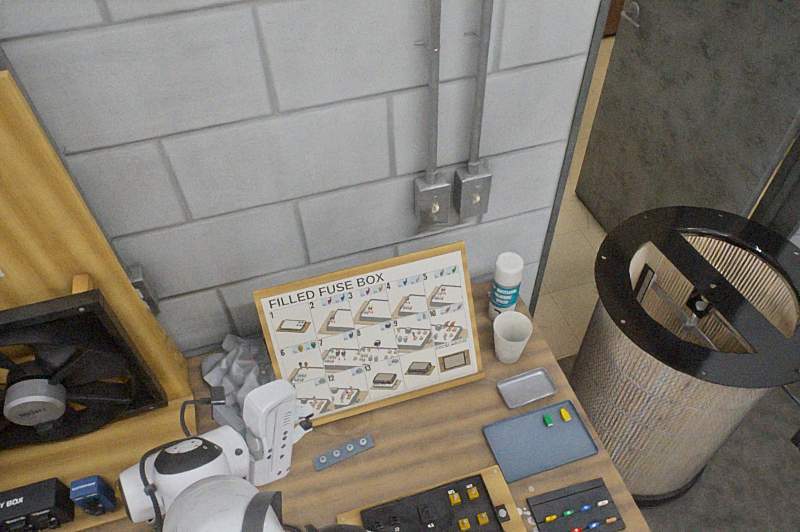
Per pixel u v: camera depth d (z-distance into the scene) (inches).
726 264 68.52
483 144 49.75
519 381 54.90
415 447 51.20
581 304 103.07
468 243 58.64
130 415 49.20
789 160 73.25
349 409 52.84
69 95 37.02
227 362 55.07
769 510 80.36
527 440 51.25
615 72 97.90
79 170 40.92
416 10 39.49
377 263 49.55
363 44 40.17
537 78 46.39
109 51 35.80
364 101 43.50
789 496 81.46
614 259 63.78
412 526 45.69
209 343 58.37
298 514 47.88
